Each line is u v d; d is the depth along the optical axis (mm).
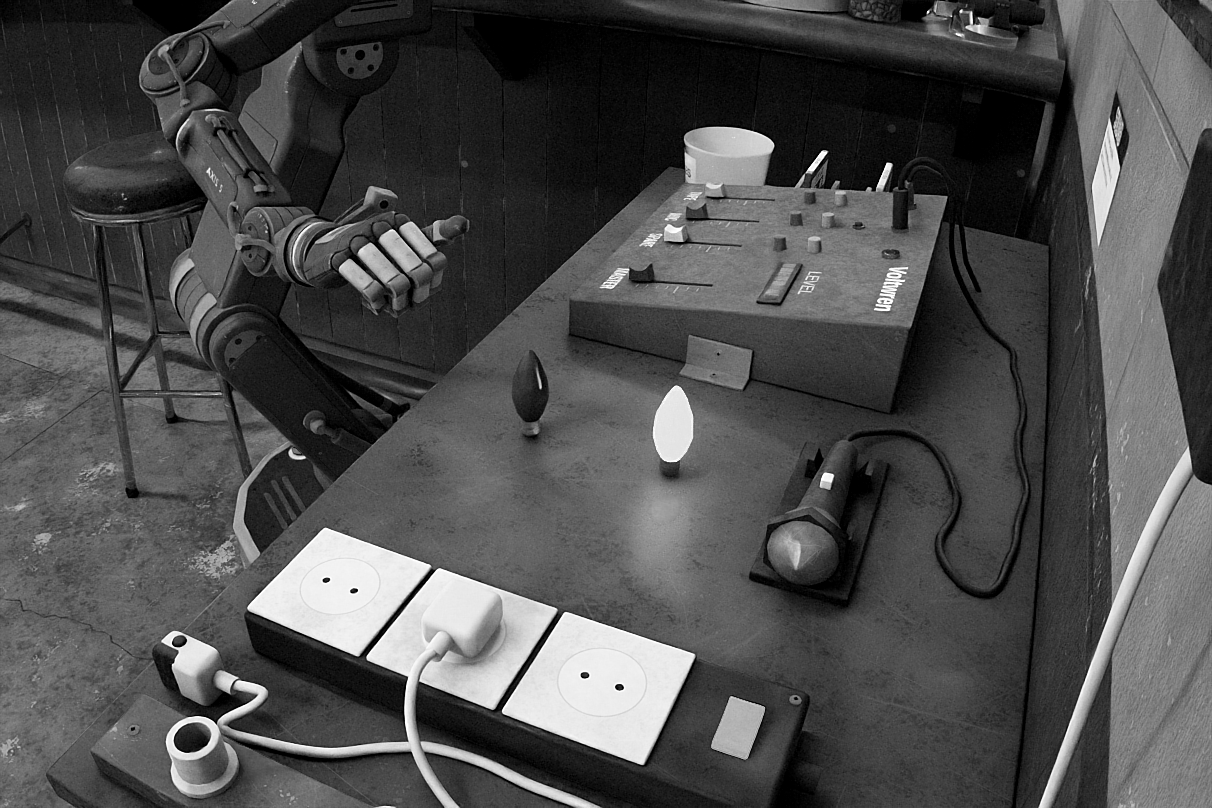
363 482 742
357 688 565
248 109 1337
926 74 1328
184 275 1394
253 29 996
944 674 597
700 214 1047
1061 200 1148
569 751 511
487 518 712
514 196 2001
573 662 550
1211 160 251
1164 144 557
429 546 685
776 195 1098
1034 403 864
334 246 780
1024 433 823
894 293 846
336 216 2219
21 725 1547
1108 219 739
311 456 1444
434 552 680
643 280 920
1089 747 403
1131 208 641
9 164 2620
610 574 668
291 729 549
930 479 766
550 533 701
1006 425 833
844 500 689
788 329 837
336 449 1462
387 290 764
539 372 759
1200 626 306
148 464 2179
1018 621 636
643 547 692
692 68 1707
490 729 530
